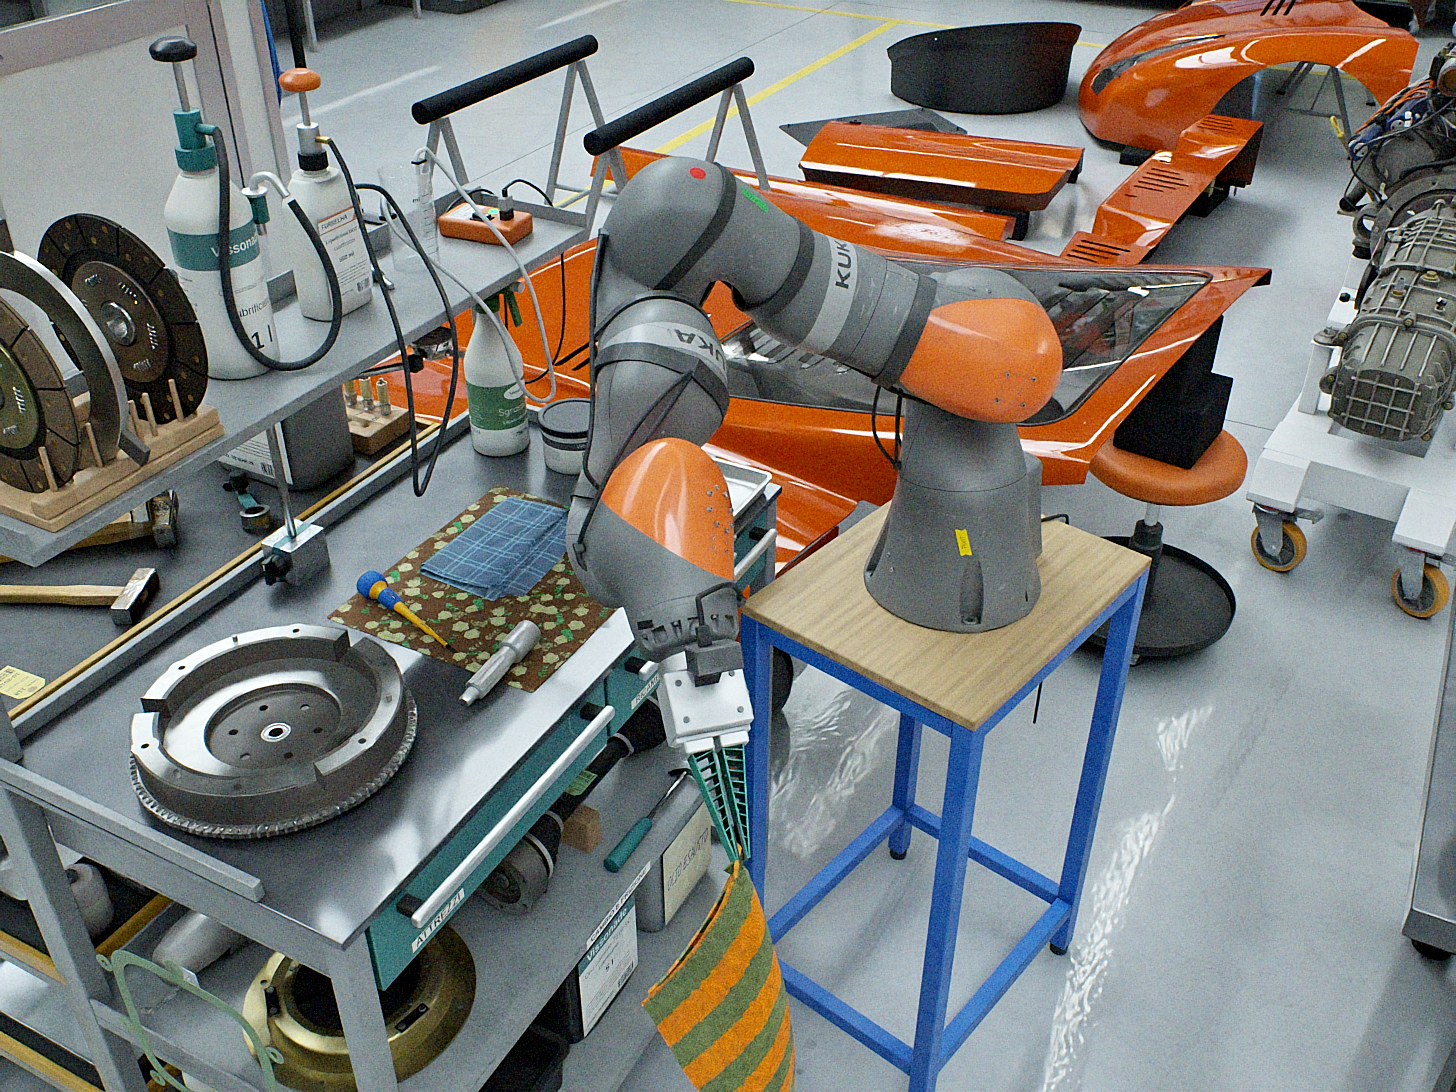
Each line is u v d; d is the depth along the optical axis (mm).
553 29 7852
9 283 1214
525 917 1817
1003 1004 2306
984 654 1761
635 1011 2112
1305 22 5873
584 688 1587
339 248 1595
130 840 1380
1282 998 2319
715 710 1239
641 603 1260
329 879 1343
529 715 1547
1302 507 3618
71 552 1880
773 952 1274
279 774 1371
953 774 1716
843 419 2632
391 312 1574
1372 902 2496
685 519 1260
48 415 1199
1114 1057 2222
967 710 1670
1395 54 5345
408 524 1874
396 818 1412
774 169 5848
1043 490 3682
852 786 2738
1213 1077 2192
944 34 6334
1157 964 2377
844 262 1566
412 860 1365
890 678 1720
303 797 1383
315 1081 1605
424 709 1554
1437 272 3202
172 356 1326
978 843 2429
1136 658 3033
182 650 1641
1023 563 1809
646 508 1262
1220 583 3177
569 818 1900
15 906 1902
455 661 1625
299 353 1552
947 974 1926
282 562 1728
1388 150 3849
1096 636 2988
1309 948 2408
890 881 2531
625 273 1510
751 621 1851
